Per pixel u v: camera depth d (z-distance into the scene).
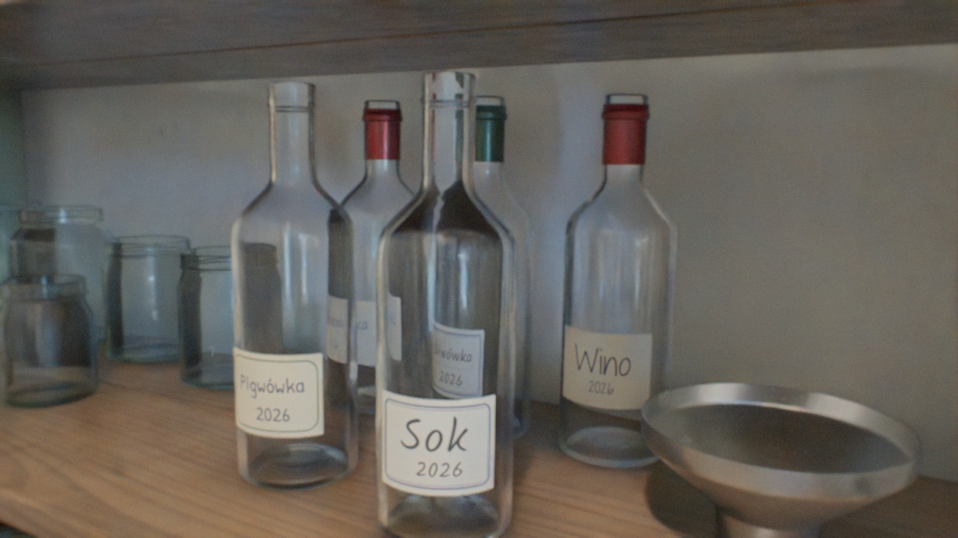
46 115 1.007
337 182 0.768
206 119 0.854
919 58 0.504
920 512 0.454
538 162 0.653
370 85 0.733
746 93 0.561
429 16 0.412
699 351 0.601
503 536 0.416
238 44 0.531
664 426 0.442
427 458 0.388
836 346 0.550
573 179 0.638
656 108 0.596
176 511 0.438
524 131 0.656
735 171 0.571
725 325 0.588
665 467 0.514
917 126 0.509
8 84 0.889
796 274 0.558
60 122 0.993
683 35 0.457
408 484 0.393
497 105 0.535
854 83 0.525
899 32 0.434
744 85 0.561
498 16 0.408
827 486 0.336
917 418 0.529
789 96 0.546
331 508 0.445
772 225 0.562
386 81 0.723
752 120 0.561
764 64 0.552
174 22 0.445
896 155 0.517
